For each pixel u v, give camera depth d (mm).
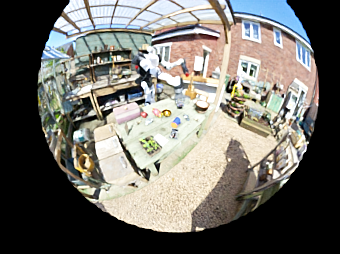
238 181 467
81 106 1481
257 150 888
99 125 1215
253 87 3387
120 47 1684
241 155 928
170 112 923
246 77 3581
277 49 1677
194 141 1374
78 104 1380
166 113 928
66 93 638
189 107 1110
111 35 1336
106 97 1805
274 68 2181
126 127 560
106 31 1172
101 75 1541
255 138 1212
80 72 1000
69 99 616
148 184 546
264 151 773
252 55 3023
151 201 295
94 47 1113
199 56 3306
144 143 491
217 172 741
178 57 3396
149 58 927
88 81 1233
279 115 929
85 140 675
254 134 1347
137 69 1045
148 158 419
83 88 1053
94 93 1139
